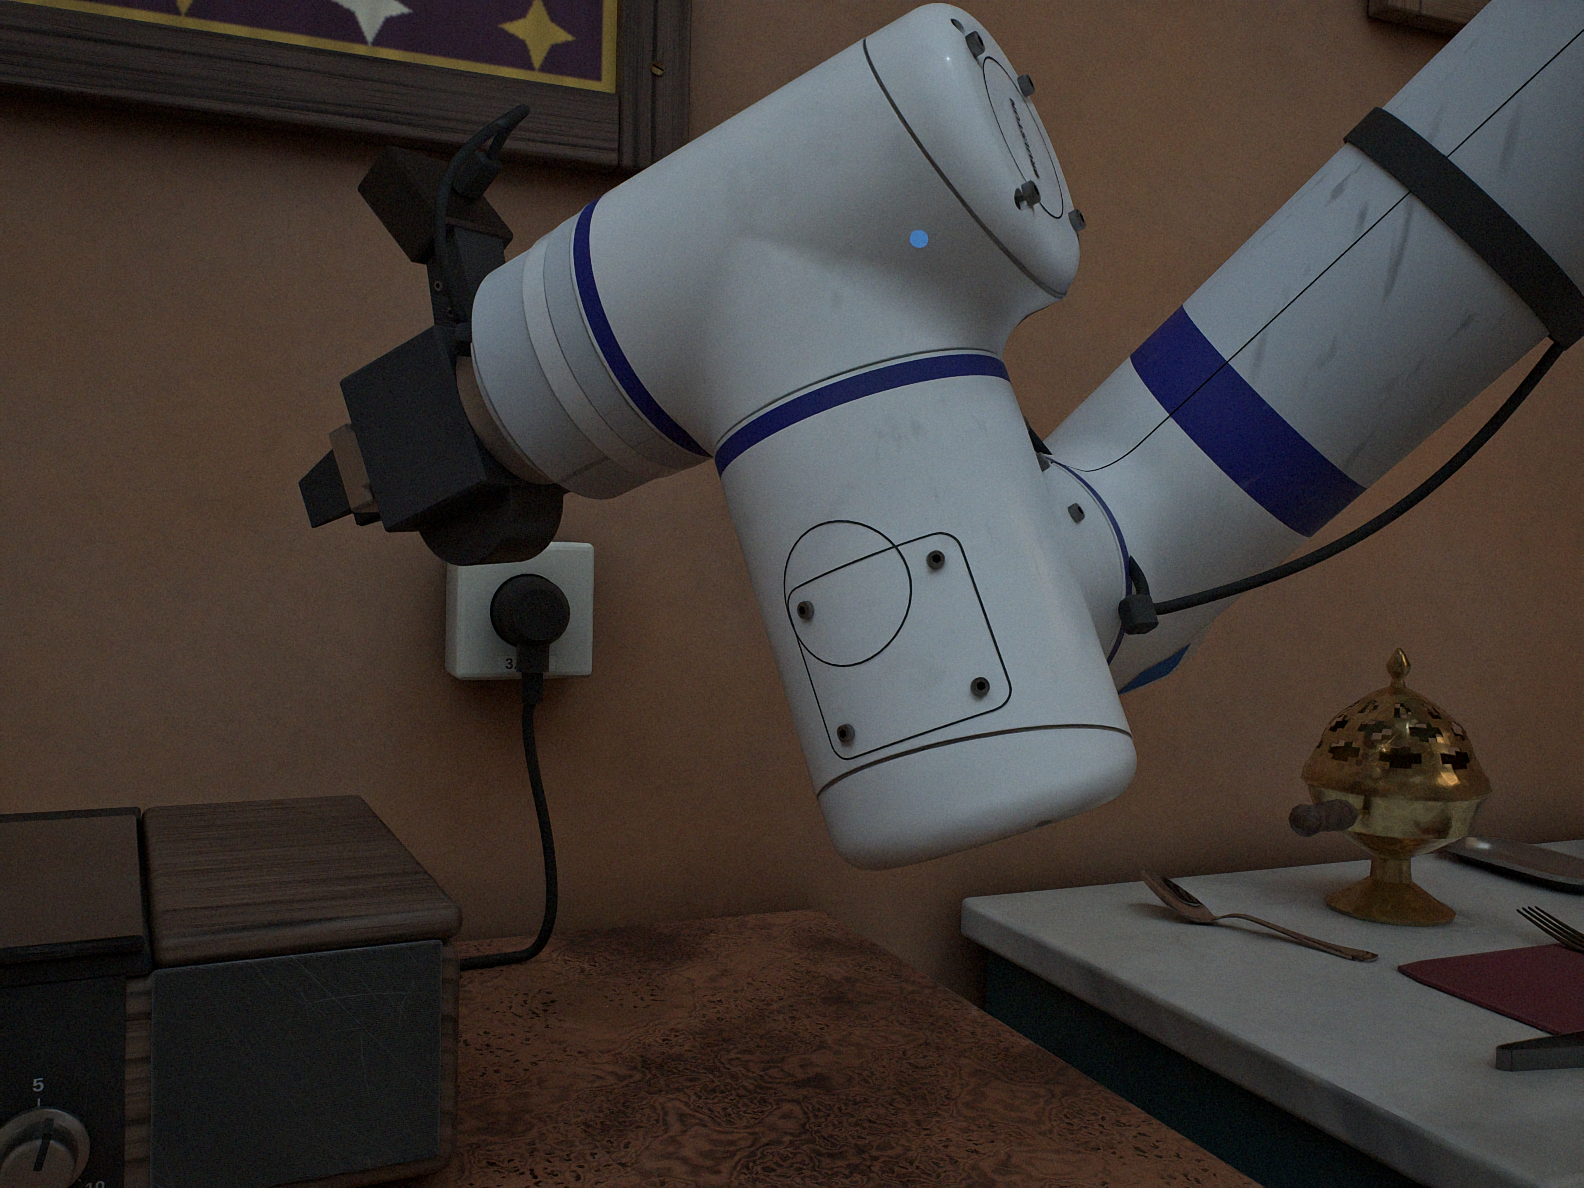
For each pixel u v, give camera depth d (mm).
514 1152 490
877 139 394
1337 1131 571
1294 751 977
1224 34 930
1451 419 1026
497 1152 490
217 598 695
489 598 707
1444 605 1030
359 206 714
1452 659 1035
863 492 399
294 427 706
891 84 395
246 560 699
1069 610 409
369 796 728
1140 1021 691
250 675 702
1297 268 473
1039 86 873
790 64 806
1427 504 1020
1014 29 865
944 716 387
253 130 692
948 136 386
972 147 386
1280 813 974
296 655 711
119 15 657
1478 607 1044
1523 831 1072
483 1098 536
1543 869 958
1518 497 1057
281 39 686
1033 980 815
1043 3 872
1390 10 961
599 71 750
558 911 770
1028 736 387
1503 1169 499
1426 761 800
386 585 727
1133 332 909
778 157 411
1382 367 464
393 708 731
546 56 738
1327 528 982
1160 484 496
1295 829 746
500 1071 563
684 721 796
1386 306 458
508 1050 586
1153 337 520
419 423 504
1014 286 410
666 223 431
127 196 671
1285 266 477
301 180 702
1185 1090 689
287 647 709
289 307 702
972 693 387
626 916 786
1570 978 711
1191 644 566
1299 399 473
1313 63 961
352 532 719
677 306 431
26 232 655
